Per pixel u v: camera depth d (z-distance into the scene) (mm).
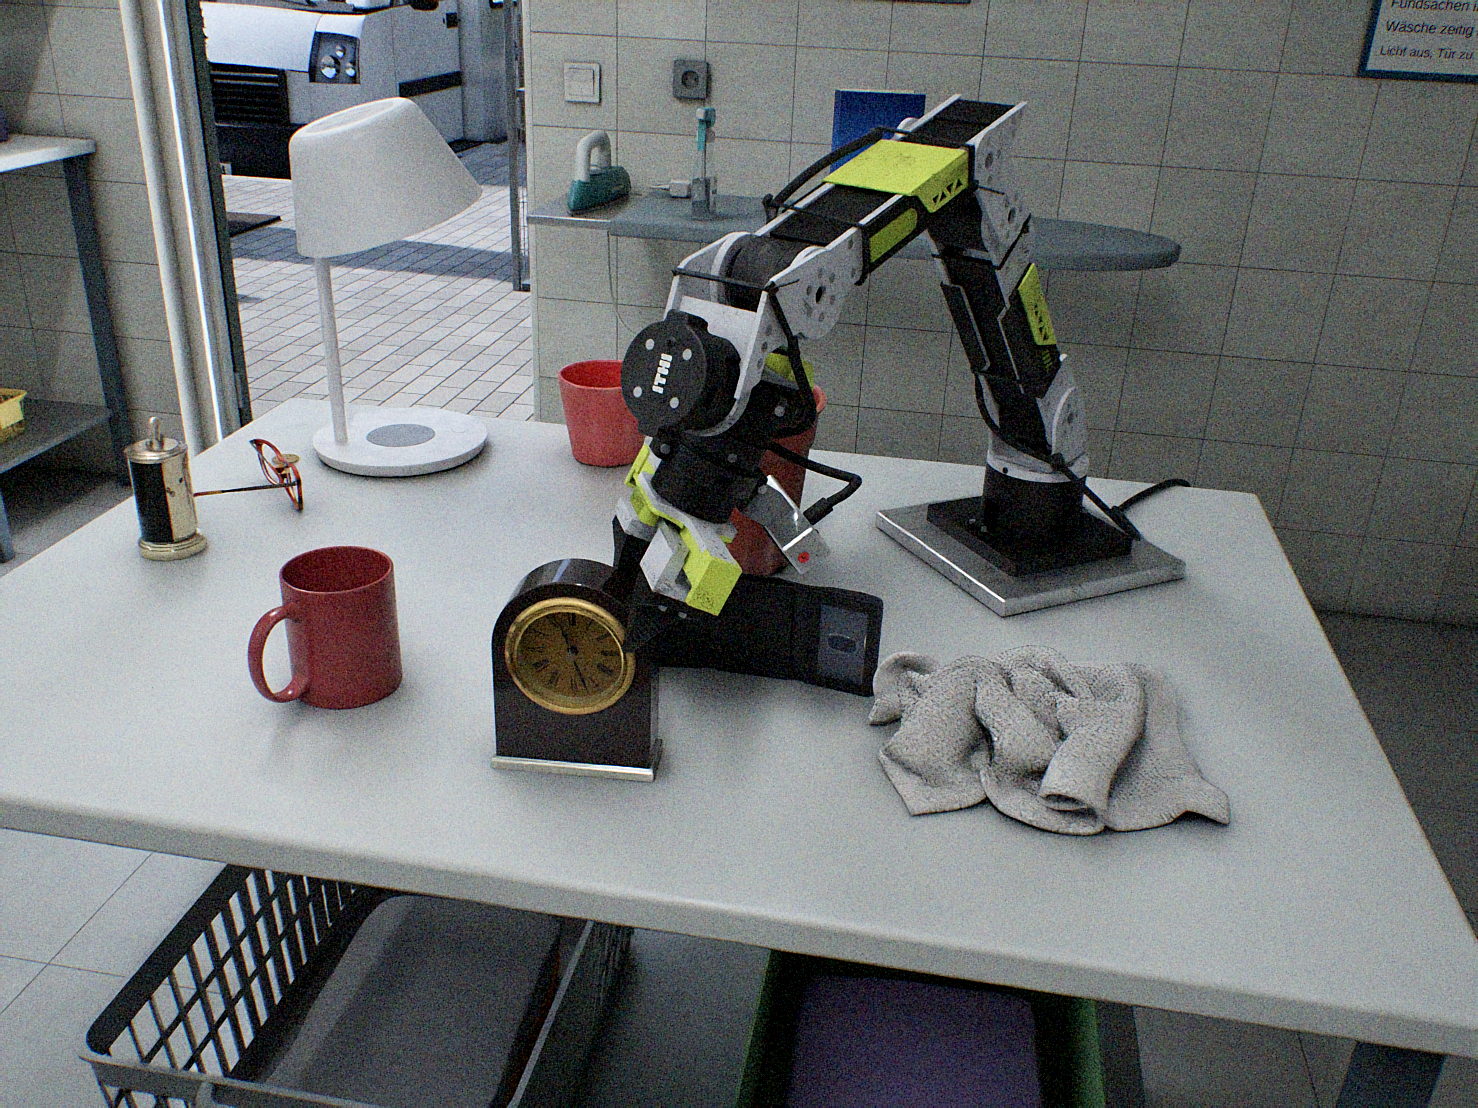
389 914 1540
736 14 2768
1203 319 2857
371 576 985
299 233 1288
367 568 984
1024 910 778
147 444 1131
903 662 979
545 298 3110
